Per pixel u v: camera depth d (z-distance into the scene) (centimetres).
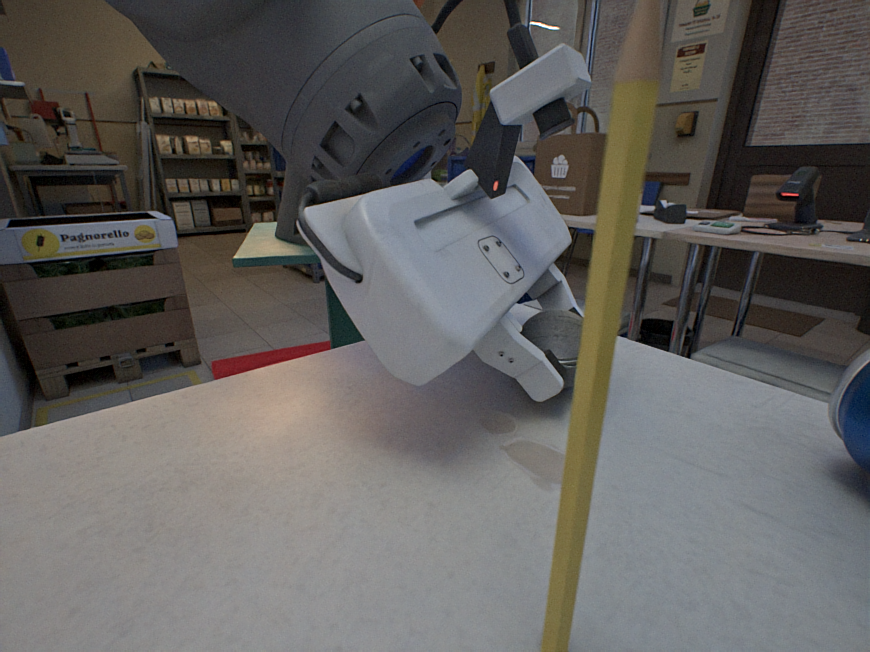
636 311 156.8
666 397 24.2
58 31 485.7
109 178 429.2
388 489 17.4
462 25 483.5
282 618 12.6
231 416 22.3
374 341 17.4
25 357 203.1
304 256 56.7
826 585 13.7
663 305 315.1
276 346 245.0
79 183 417.1
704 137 325.6
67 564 14.3
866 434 16.3
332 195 17.8
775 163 313.0
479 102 472.4
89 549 14.8
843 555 14.7
